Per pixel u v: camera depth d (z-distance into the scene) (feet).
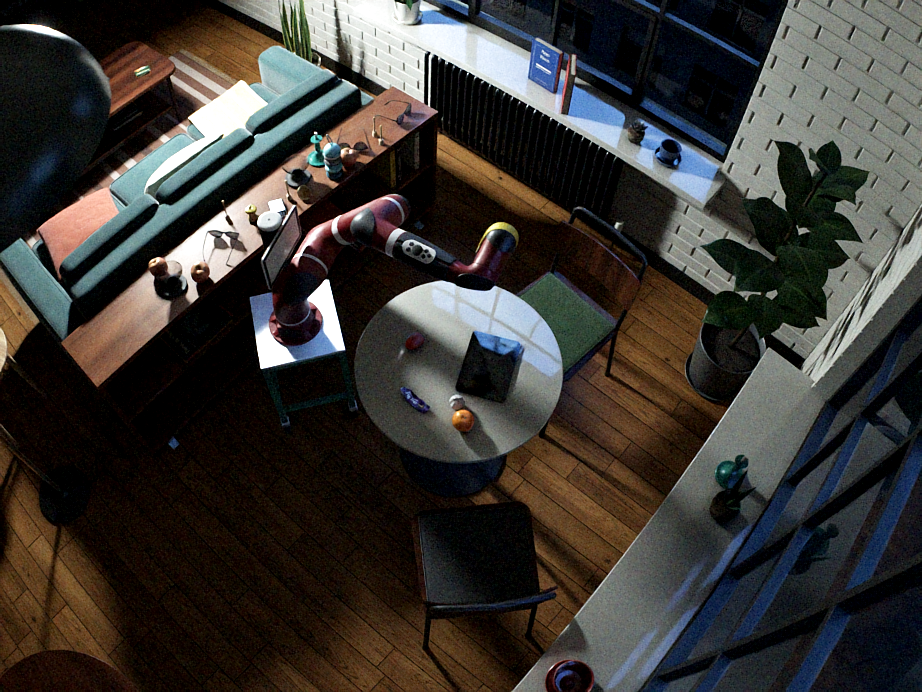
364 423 10.613
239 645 8.859
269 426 10.505
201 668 8.646
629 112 10.489
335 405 10.734
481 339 8.540
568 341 9.665
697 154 10.119
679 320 11.791
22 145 2.378
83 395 10.559
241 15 15.329
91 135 2.673
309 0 13.400
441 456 7.814
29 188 2.423
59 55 2.617
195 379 10.511
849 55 7.198
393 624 9.161
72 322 8.930
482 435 7.960
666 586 6.977
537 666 6.537
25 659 6.278
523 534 8.326
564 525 9.970
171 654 8.700
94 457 10.053
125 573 9.210
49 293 9.150
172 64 12.626
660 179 9.870
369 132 10.341
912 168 7.561
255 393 10.762
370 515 9.917
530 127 11.328
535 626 9.232
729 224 10.475
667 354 11.449
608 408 10.920
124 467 10.015
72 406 10.450
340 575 9.459
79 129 2.599
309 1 13.424
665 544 7.205
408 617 9.221
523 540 8.288
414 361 8.382
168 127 13.622
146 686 8.427
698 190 9.739
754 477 7.613
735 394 11.138
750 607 5.152
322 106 10.301
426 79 12.174
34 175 2.428
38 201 2.476
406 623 9.178
